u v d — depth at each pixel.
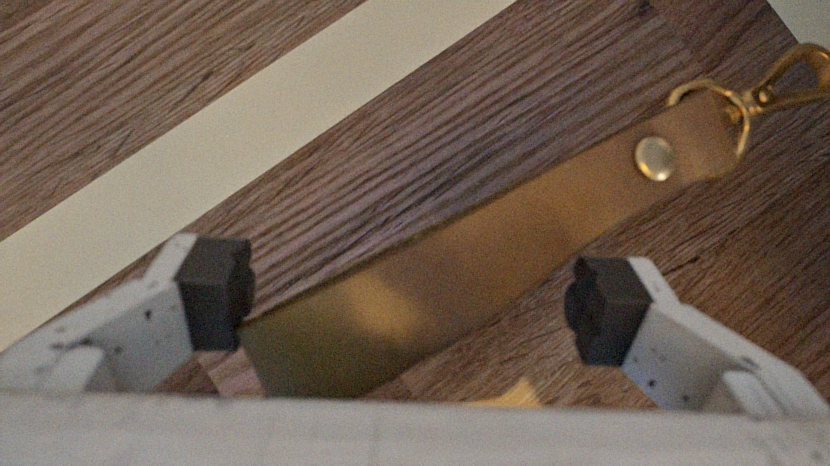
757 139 0.221
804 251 0.217
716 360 0.085
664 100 0.220
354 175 0.210
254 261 0.205
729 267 0.215
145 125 0.207
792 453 0.059
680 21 0.224
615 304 0.095
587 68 0.219
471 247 0.093
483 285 0.092
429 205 0.210
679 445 0.059
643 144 0.120
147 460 0.052
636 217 0.215
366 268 0.086
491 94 0.216
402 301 0.086
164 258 0.094
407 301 0.087
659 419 0.062
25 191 0.202
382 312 0.086
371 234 0.208
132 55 0.210
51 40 0.208
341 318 0.085
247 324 0.091
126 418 0.056
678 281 0.213
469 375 0.205
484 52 0.218
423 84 0.215
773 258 0.216
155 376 0.091
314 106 0.211
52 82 0.207
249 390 0.200
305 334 0.086
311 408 0.060
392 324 0.086
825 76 0.142
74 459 0.051
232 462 0.053
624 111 0.219
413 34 0.216
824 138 0.222
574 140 0.216
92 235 0.202
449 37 0.217
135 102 0.208
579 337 0.106
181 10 0.212
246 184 0.207
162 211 0.204
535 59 0.219
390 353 0.086
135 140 0.207
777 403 0.075
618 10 0.223
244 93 0.210
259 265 0.205
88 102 0.207
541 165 0.214
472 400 0.204
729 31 0.224
